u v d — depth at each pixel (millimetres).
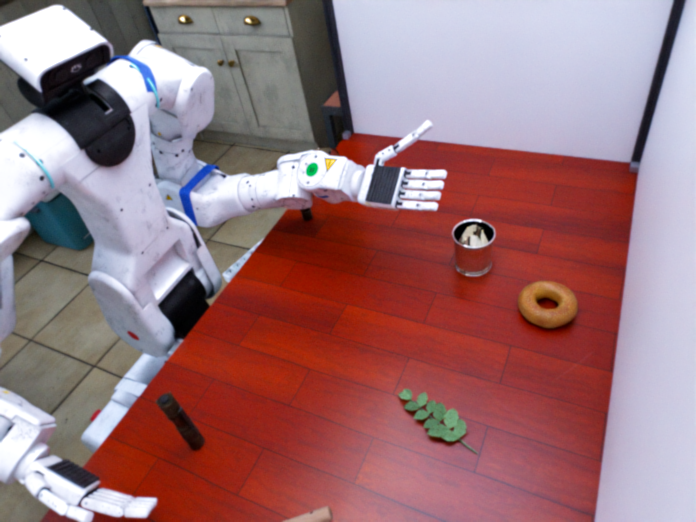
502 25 1139
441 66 1265
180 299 1110
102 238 956
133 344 1132
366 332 984
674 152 693
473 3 1133
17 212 728
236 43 2654
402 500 753
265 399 911
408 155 1393
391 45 1283
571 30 1088
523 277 1023
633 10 1016
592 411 806
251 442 855
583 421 796
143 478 838
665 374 459
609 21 1046
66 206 2509
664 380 458
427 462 787
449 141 1403
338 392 899
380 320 1000
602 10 1038
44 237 2708
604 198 1154
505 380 867
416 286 1049
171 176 1123
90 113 788
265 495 788
